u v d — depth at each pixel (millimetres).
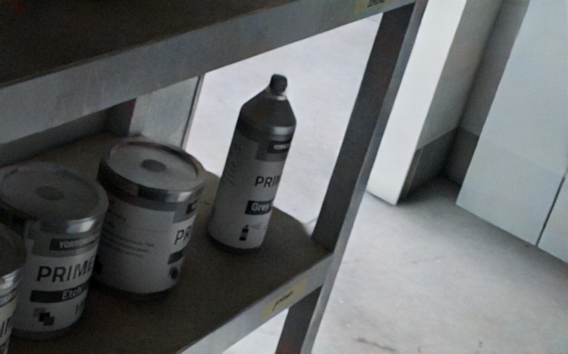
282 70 3346
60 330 1191
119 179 1229
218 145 2840
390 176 2798
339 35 3713
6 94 801
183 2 1016
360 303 2402
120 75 907
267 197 1396
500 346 2402
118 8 965
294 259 1446
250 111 1359
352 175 1446
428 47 2672
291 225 1516
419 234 2723
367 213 2743
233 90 3139
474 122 2951
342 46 3637
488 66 2898
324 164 2903
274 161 1374
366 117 1417
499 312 2517
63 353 1175
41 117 846
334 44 3633
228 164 1390
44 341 1183
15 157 1477
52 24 902
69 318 1192
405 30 1366
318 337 2259
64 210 1148
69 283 1166
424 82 2698
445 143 2945
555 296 2641
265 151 1363
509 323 2489
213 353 1303
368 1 1236
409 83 2716
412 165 2803
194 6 1015
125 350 1205
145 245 1253
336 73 3434
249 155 1367
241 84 3186
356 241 2617
